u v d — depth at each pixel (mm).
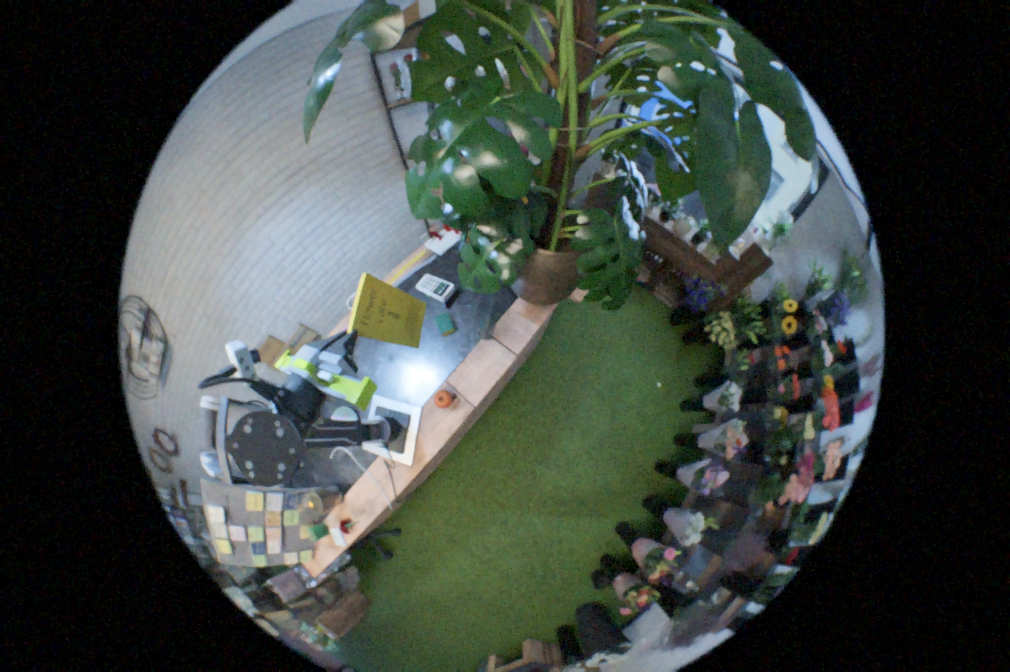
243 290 589
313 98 72
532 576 801
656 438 1238
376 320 275
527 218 314
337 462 493
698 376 1366
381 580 682
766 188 93
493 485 1177
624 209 317
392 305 306
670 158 215
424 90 186
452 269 844
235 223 388
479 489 1156
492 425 1373
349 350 217
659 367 1505
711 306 1393
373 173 960
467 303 761
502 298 771
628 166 370
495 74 184
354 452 517
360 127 671
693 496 747
